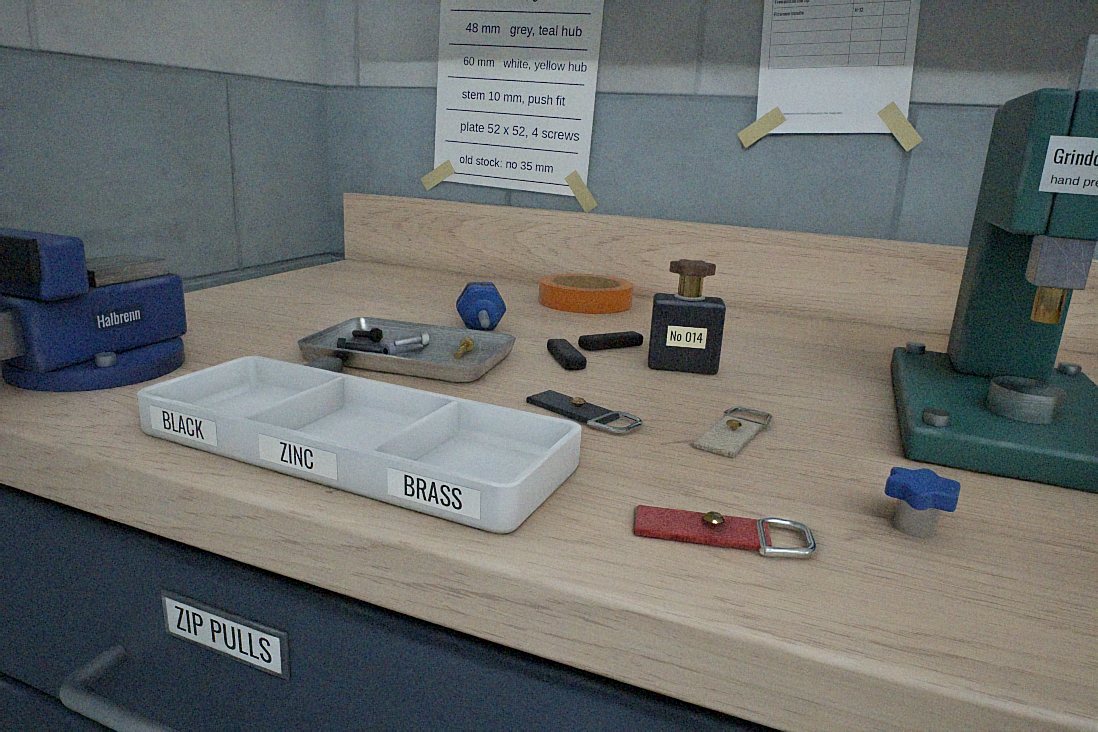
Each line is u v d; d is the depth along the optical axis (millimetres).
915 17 721
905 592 305
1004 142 467
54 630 478
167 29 755
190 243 825
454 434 429
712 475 407
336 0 956
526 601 309
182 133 792
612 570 312
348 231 1012
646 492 383
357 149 1000
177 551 409
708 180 838
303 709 402
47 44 645
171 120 777
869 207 782
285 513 350
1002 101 714
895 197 771
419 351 596
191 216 821
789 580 310
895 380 562
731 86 804
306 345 556
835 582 310
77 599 458
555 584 302
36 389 477
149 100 749
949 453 429
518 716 345
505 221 920
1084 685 254
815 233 801
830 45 755
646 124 848
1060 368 562
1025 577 320
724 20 790
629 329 718
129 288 516
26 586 477
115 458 390
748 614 286
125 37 713
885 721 262
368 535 334
